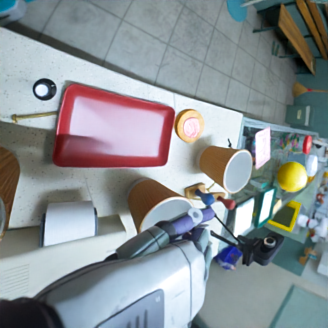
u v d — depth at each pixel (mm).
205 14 1534
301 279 1133
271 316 728
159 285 55
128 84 253
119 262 54
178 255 78
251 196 552
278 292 969
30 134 123
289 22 2162
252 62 2191
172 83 1254
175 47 1277
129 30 959
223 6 1740
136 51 1009
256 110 2253
